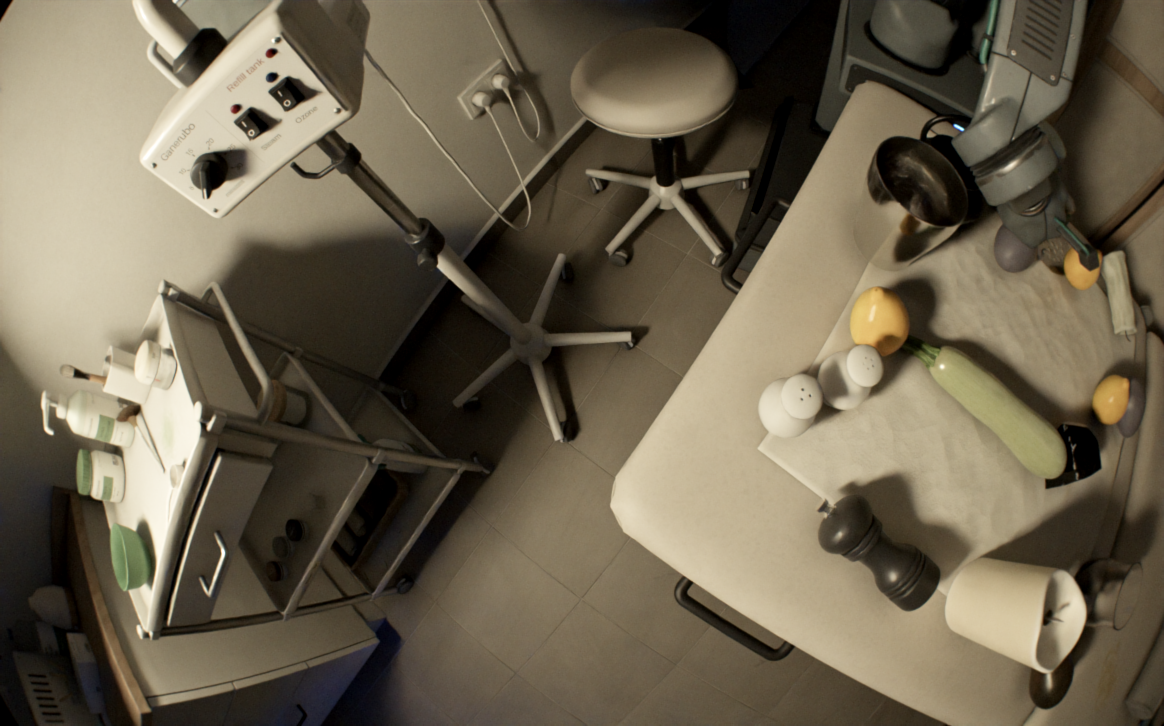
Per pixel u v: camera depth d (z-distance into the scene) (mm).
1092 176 336
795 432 313
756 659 846
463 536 1082
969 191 311
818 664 802
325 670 725
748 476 350
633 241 1222
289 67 216
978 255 346
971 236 353
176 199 462
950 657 244
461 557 1066
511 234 1314
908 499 307
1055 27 84
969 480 293
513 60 930
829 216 397
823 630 294
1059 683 134
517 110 1060
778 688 806
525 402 1152
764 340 377
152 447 399
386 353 1183
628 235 1143
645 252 1205
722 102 702
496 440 1139
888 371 343
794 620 305
